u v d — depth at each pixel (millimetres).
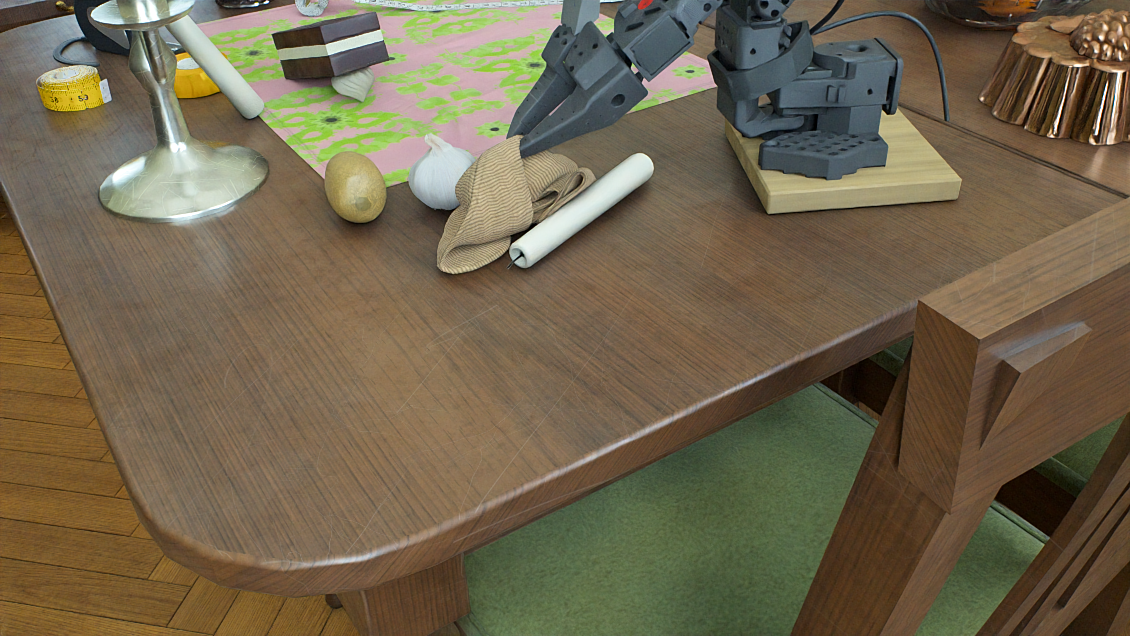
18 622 1381
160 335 610
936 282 627
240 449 523
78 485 1597
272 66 966
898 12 711
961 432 286
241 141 832
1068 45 793
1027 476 944
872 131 723
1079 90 773
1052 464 893
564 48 670
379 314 620
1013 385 275
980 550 807
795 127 727
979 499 330
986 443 294
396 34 1027
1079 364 297
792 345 580
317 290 644
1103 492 443
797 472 882
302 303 633
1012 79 804
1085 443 899
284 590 468
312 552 464
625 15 662
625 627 754
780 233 682
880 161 713
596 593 778
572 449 515
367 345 594
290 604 1389
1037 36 812
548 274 650
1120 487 461
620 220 704
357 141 822
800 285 630
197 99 908
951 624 750
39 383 1816
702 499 855
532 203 710
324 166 787
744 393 556
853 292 621
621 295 627
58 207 748
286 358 586
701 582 792
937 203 708
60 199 759
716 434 918
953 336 273
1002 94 814
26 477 1616
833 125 724
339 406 549
